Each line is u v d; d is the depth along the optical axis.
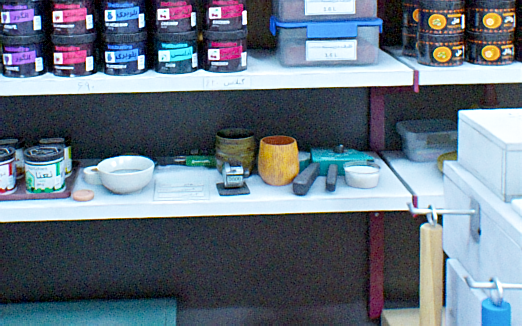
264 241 1.703
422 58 1.403
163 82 1.351
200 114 1.666
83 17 1.357
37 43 1.372
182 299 1.713
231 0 1.355
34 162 1.408
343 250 1.709
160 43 1.369
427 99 1.674
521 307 0.711
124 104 1.660
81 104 1.657
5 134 1.661
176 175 1.526
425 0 1.386
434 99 1.675
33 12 1.362
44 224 1.686
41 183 1.410
